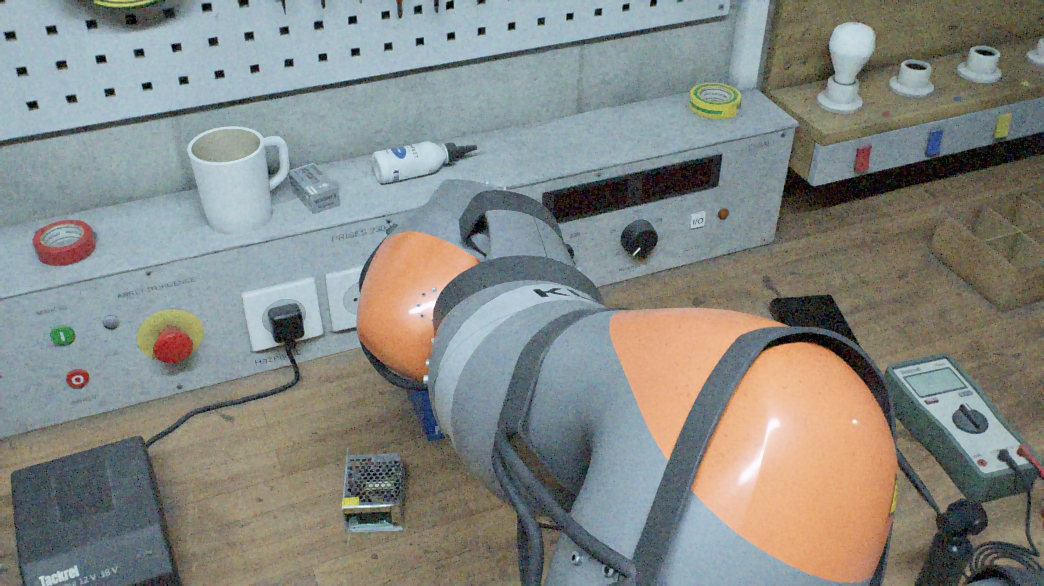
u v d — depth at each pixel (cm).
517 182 122.9
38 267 109.1
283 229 114.9
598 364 52.7
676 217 136.4
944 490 111.6
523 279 67.3
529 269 68.2
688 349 48.0
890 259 144.2
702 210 137.5
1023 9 154.9
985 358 128.3
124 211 117.4
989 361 127.8
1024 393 123.5
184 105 113.7
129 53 108.2
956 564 94.9
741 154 134.3
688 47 137.3
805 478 42.9
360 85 122.0
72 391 115.8
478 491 110.9
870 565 45.4
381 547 105.0
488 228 78.3
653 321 51.9
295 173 119.1
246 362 122.9
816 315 130.7
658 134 132.1
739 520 42.7
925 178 160.7
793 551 42.8
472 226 76.7
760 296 137.4
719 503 43.0
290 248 116.0
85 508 99.5
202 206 118.3
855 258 144.3
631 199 131.1
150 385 119.5
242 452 114.9
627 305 135.7
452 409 62.9
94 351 113.9
